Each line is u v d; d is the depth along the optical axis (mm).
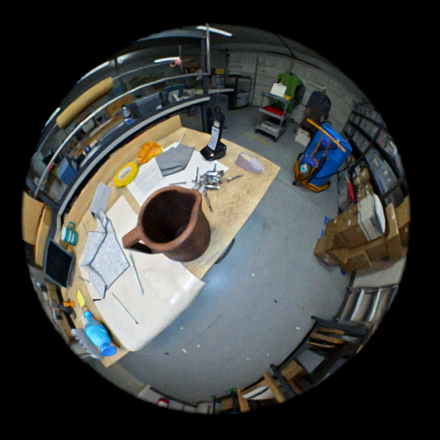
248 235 1141
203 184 375
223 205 366
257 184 398
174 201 217
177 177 416
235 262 1043
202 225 194
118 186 400
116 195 398
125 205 374
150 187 402
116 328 188
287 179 1437
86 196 345
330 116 1470
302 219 1198
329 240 847
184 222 320
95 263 275
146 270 286
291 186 1389
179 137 542
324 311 718
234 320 821
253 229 1165
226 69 2003
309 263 992
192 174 419
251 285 953
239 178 409
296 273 965
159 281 275
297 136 1809
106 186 387
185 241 151
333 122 1548
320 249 937
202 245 218
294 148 1798
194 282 275
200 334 759
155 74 1862
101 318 190
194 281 275
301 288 895
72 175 319
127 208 369
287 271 982
